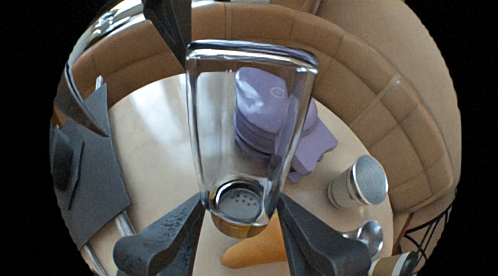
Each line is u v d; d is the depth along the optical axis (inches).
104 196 5.76
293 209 3.19
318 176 9.94
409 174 17.74
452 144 8.58
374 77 19.90
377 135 22.88
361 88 23.08
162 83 12.22
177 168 8.71
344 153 11.33
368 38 19.74
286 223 3.41
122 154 8.30
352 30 21.86
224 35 20.56
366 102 23.24
